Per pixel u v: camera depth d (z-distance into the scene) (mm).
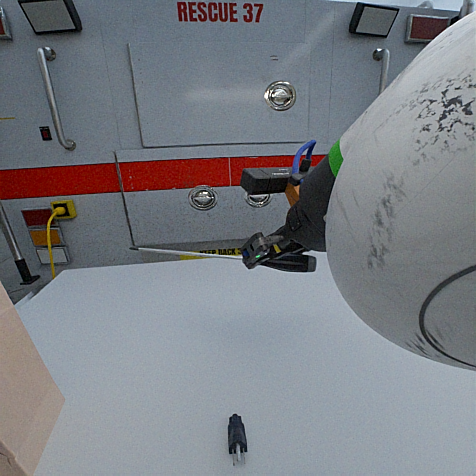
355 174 61
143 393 374
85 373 411
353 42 1127
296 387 377
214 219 1368
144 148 1204
